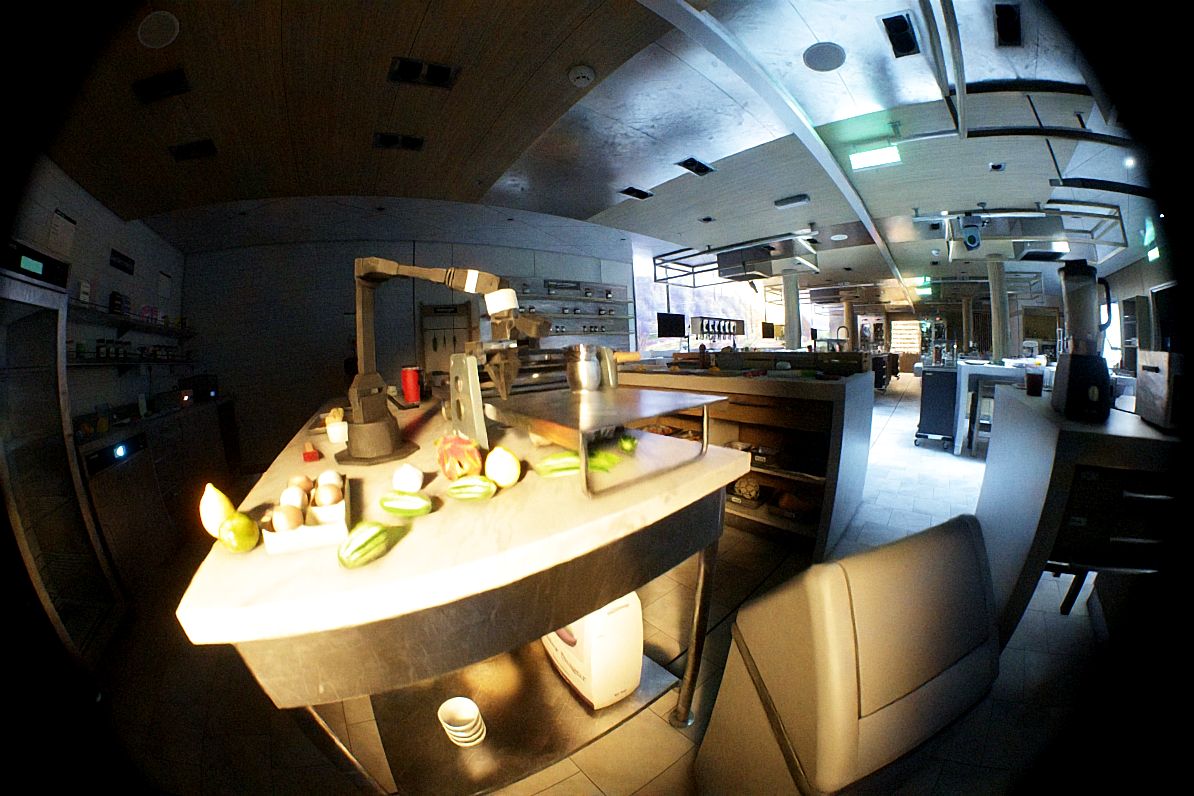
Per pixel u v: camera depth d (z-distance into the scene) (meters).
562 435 0.459
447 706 0.546
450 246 4.101
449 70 1.168
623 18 0.919
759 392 1.670
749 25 0.858
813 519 1.567
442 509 0.462
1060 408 0.342
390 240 3.645
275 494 0.457
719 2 0.764
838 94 1.146
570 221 3.766
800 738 0.224
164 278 1.711
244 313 2.684
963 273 3.804
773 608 0.372
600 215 3.347
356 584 0.270
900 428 3.496
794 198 2.596
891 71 0.810
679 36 1.003
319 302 3.227
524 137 1.860
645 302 6.100
